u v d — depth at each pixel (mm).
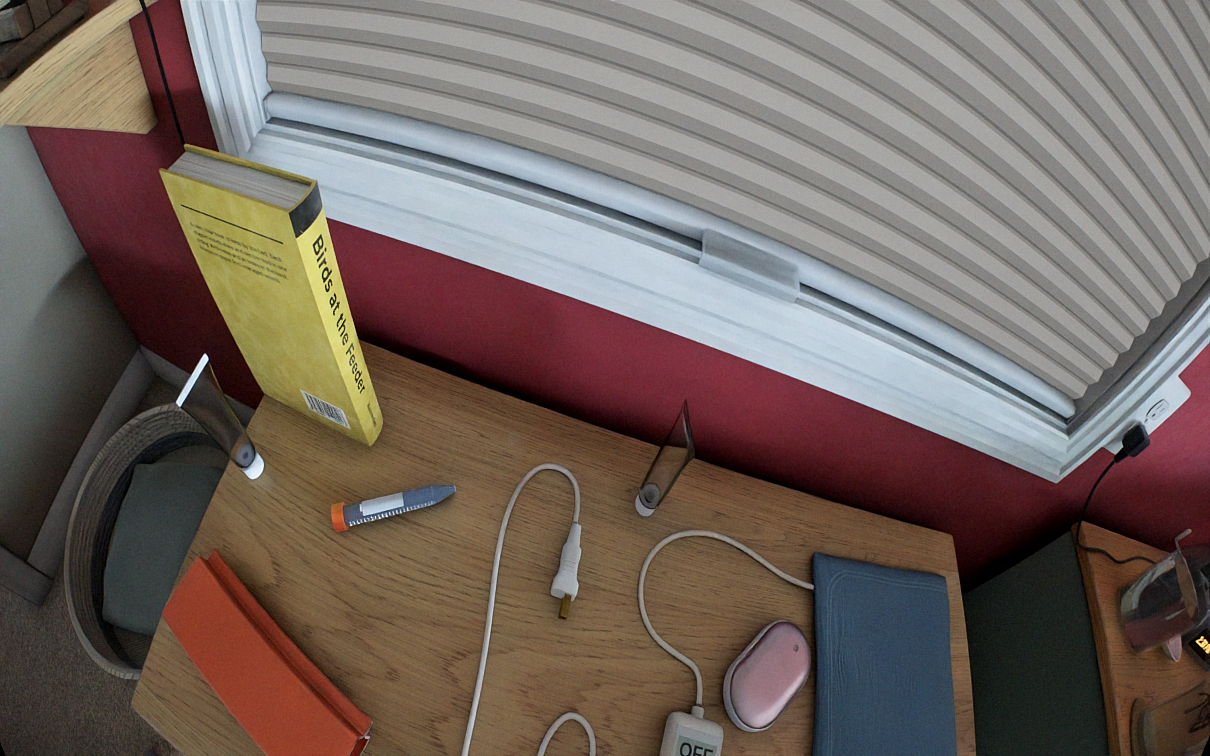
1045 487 425
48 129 351
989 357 332
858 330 339
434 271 408
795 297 341
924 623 410
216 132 316
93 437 628
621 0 240
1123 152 187
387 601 347
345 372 336
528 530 409
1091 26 153
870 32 217
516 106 301
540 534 409
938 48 207
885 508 520
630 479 458
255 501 356
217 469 706
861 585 427
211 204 235
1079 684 337
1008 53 190
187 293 544
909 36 208
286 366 353
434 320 456
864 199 286
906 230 293
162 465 660
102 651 440
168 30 261
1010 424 355
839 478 494
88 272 571
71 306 539
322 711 262
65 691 416
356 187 339
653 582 407
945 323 337
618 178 327
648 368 436
